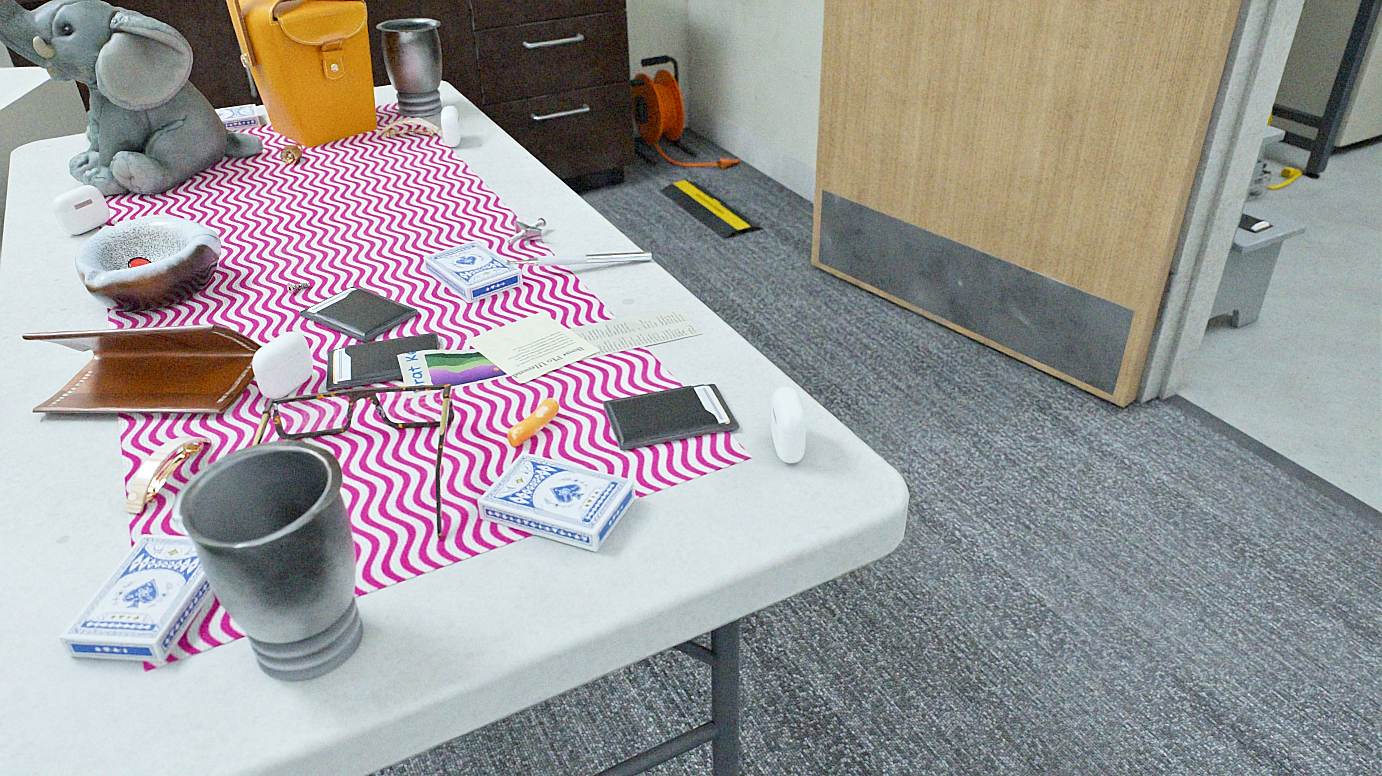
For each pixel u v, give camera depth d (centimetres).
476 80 273.5
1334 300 245.6
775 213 294.9
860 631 158.9
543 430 79.6
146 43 116.2
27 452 78.4
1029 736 142.0
